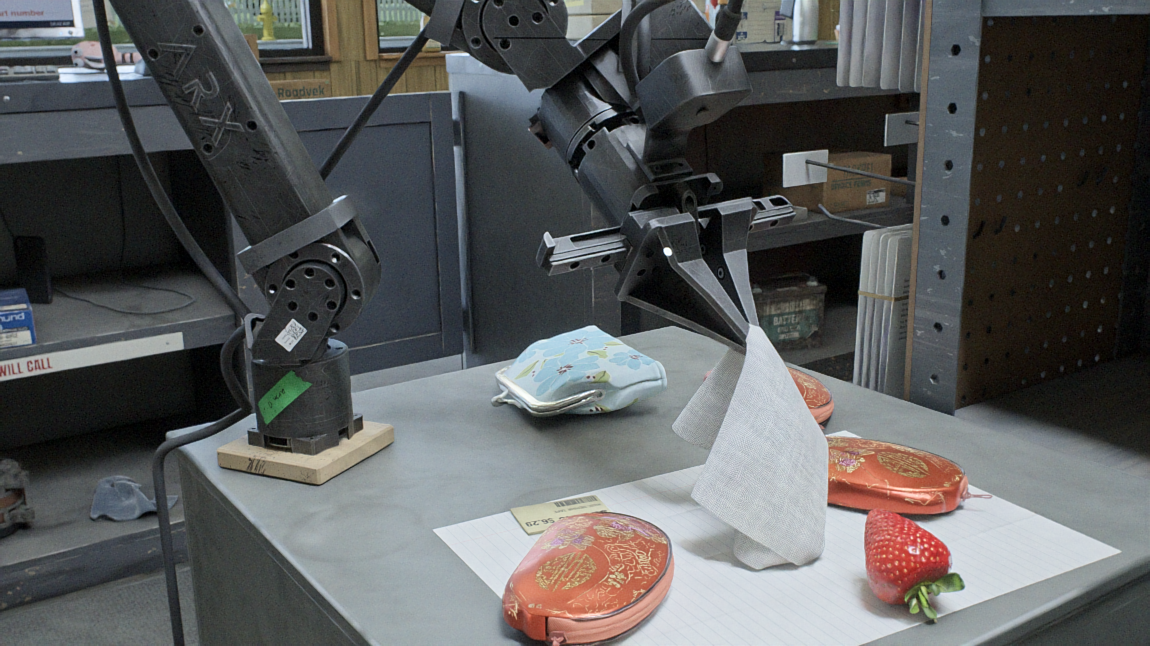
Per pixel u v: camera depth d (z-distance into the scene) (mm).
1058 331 927
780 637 512
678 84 572
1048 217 886
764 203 673
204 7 649
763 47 3338
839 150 3673
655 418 796
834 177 3432
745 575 570
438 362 3771
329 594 560
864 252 877
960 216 770
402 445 755
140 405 2972
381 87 715
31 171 2712
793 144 4113
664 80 580
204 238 2729
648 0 573
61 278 2774
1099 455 767
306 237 673
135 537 2329
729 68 583
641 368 793
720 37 569
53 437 2864
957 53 782
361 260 696
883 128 4365
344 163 3109
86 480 2598
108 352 2272
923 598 519
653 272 631
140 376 2956
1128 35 898
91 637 2090
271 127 667
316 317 683
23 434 2822
